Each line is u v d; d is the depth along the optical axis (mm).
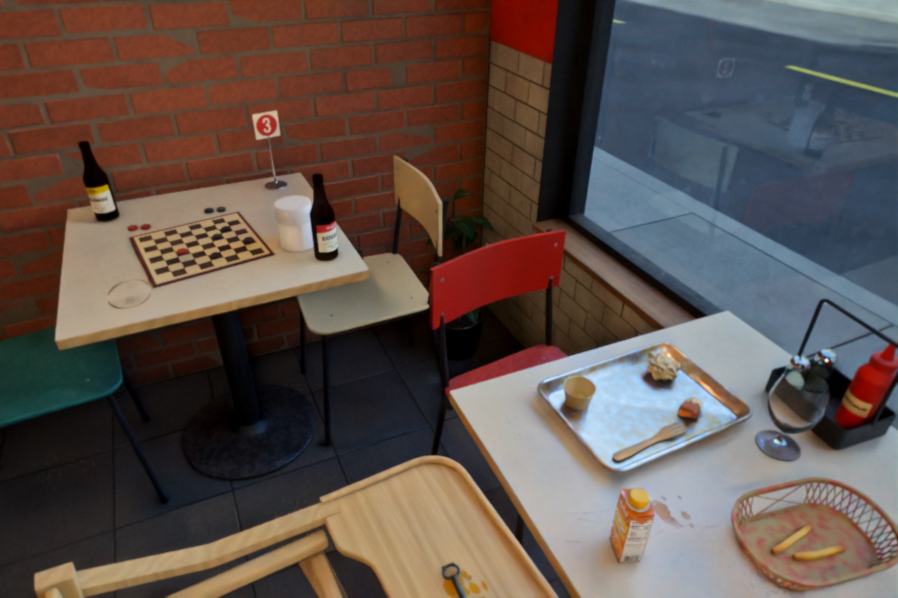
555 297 2137
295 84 1941
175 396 2214
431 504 952
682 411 1108
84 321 1342
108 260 1562
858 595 833
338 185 2179
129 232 1690
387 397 2221
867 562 873
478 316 2382
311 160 2091
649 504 825
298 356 2411
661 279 1772
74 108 1719
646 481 992
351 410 2163
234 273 1515
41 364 1657
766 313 2688
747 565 869
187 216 1776
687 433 1079
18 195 1771
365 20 1933
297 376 2312
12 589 1601
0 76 1612
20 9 1562
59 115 1712
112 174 1849
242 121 1929
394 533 908
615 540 870
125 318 1353
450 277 1462
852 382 1062
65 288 1452
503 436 1070
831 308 2725
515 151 2158
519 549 876
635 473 1005
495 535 907
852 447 1057
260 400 2172
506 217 2332
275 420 2082
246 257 1573
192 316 1392
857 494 923
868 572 813
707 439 1069
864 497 916
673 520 930
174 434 2061
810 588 826
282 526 908
